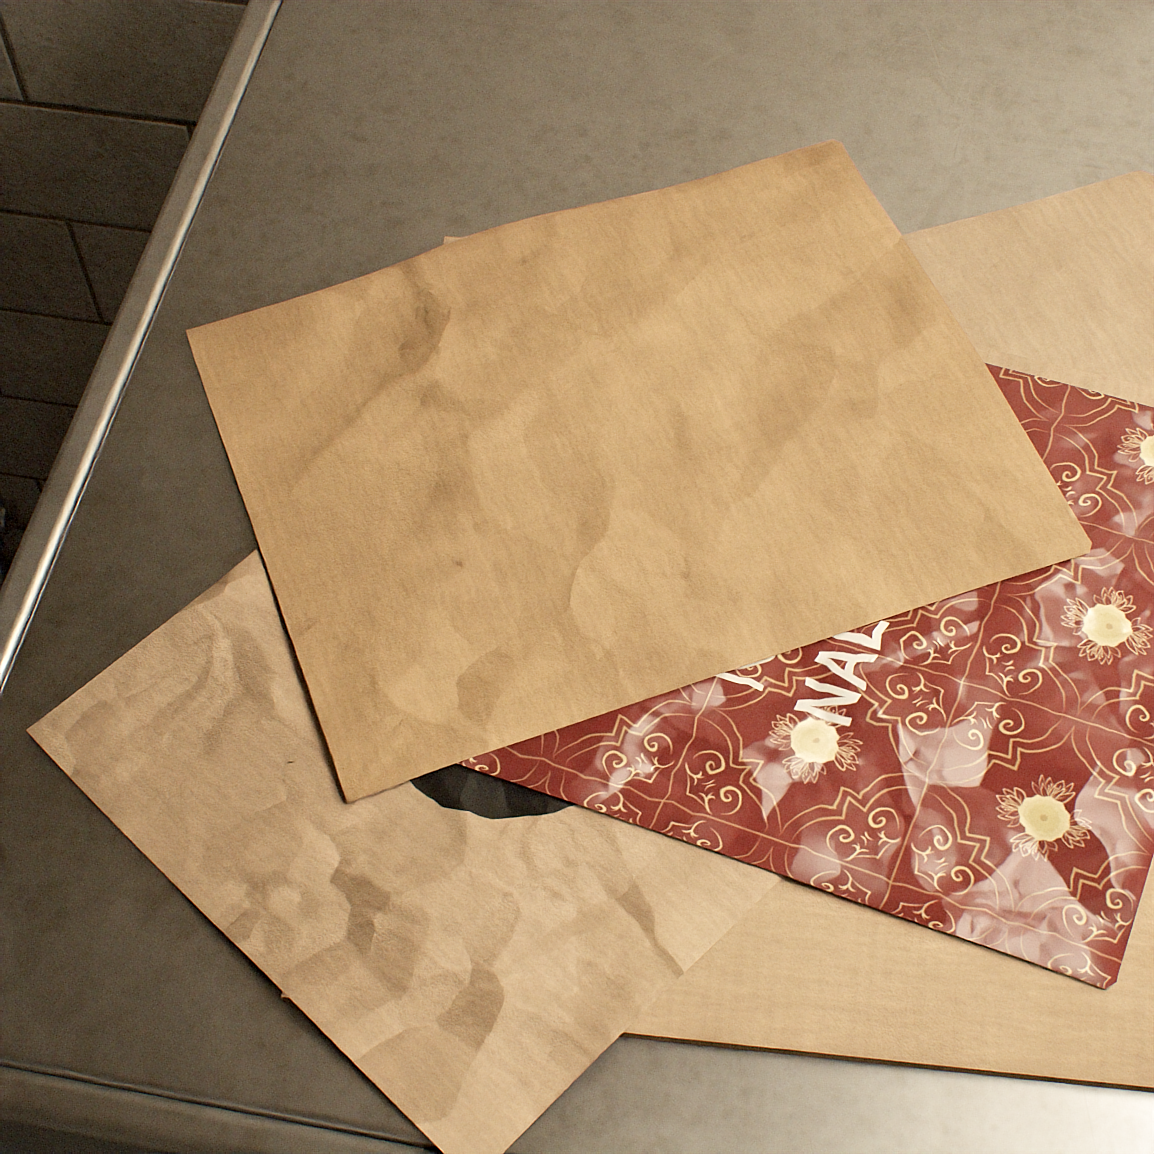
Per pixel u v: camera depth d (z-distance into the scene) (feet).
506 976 2.112
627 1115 2.052
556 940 2.130
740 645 2.286
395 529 2.388
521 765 2.223
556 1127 2.049
